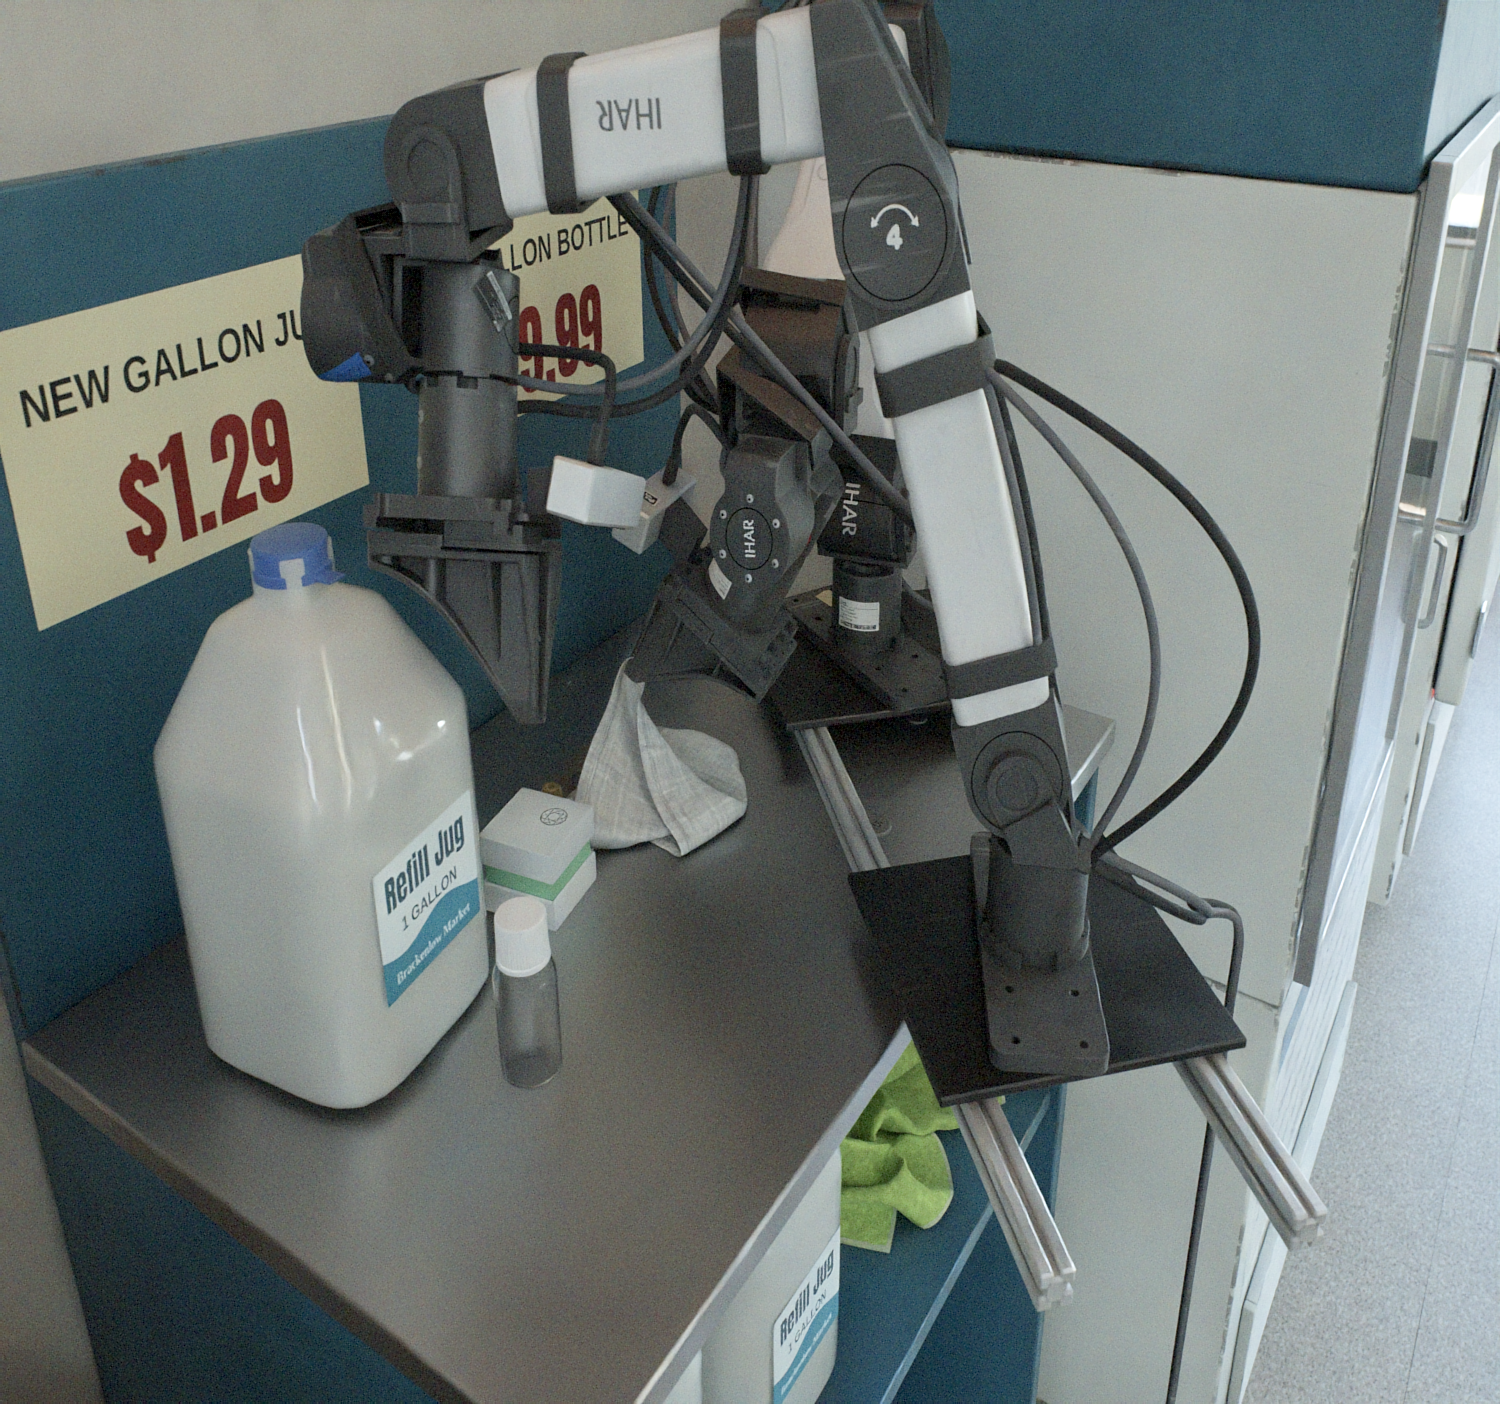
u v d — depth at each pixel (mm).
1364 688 1208
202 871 743
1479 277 1440
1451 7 1014
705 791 1012
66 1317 943
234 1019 776
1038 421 685
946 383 696
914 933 861
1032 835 773
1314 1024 1677
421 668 768
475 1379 636
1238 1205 1417
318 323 745
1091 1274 1561
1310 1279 1871
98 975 864
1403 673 1608
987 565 738
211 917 754
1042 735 759
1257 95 1087
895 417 708
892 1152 1163
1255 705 1242
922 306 685
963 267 675
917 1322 1061
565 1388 632
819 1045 820
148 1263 825
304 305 745
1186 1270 985
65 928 837
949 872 915
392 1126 767
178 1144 756
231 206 842
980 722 762
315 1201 723
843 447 851
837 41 636
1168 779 1315
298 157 877
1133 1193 1491
